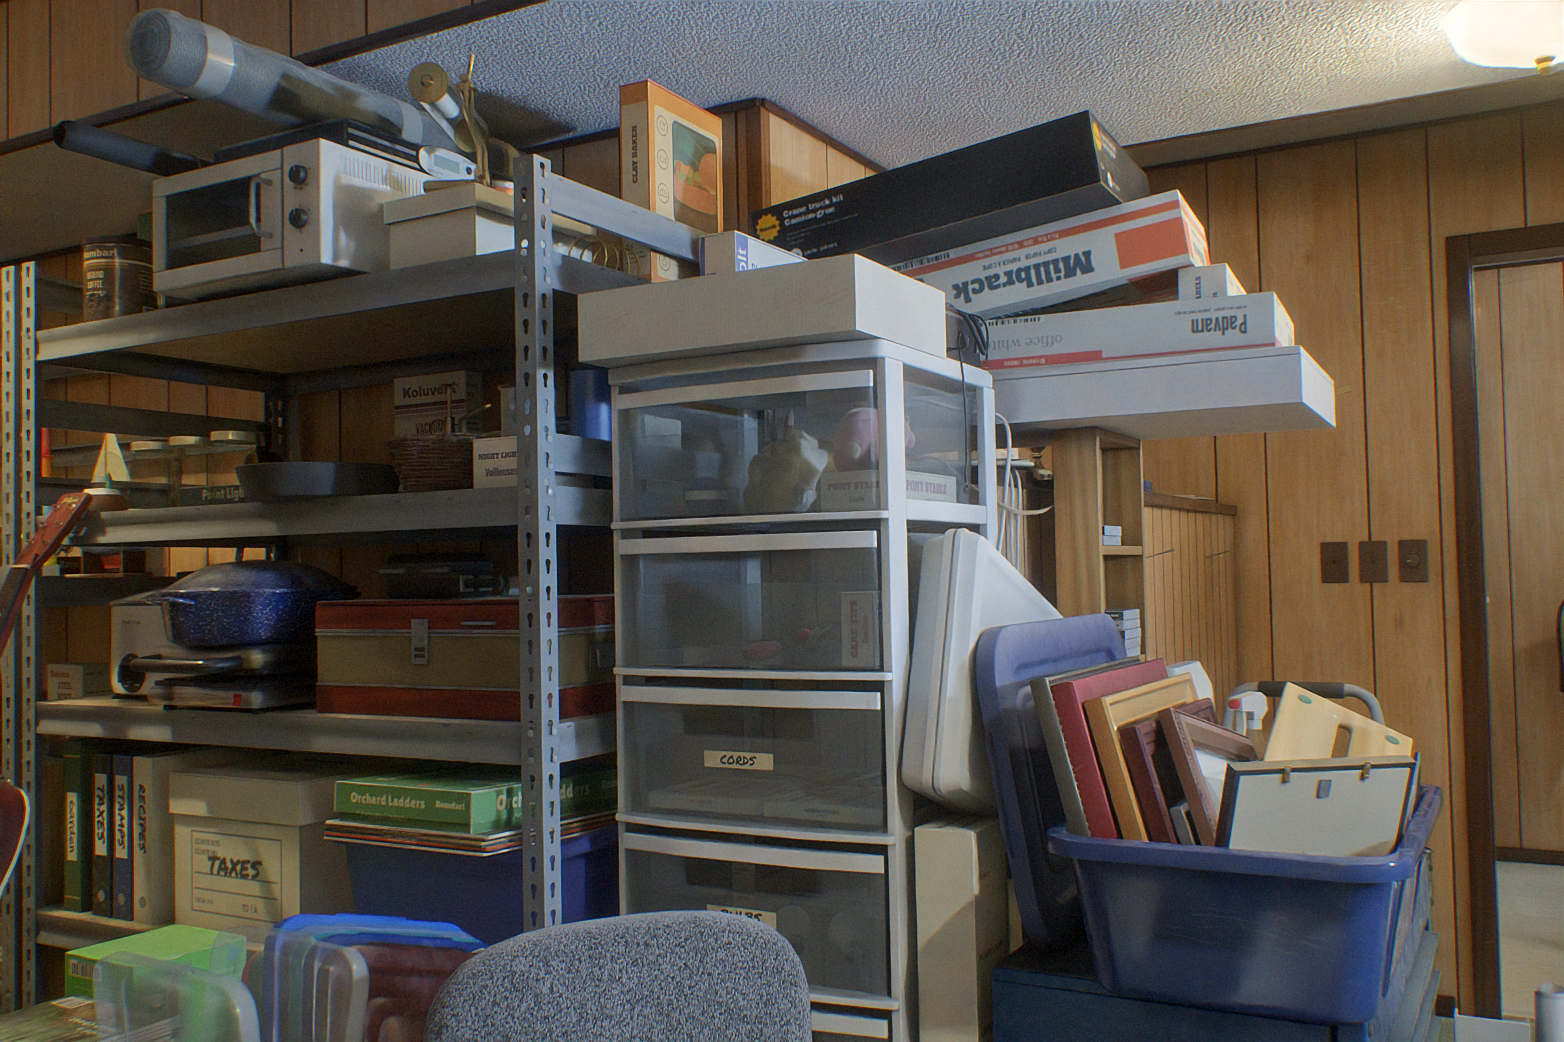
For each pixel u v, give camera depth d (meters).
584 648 2.074
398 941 1.662
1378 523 3.748
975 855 1.757
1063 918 1.790
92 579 2.672
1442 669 3.663
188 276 2.224
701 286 1.849
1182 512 3.392
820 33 2.217
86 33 2.599
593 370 2.134
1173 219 2.092
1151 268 2.106
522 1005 1.360
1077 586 2.307
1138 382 2.116
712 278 1.841
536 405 1.931
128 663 2.486
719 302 1.835
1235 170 3.955
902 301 1.863
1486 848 3.592
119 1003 1.964
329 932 1.616
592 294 1.940
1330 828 1.529
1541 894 4.934
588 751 2.011
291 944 1.616
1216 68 2.410
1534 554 5.459
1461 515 3.637
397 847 2.080
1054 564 2.493
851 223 2.161
